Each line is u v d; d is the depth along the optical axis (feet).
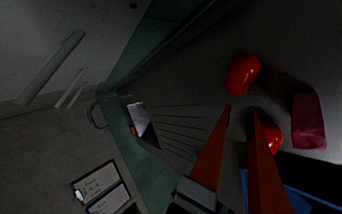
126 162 3.679
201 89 1.019
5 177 2.206
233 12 0.649
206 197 0.221
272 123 0.652
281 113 0.653
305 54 0.512
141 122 3.410
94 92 2.420
